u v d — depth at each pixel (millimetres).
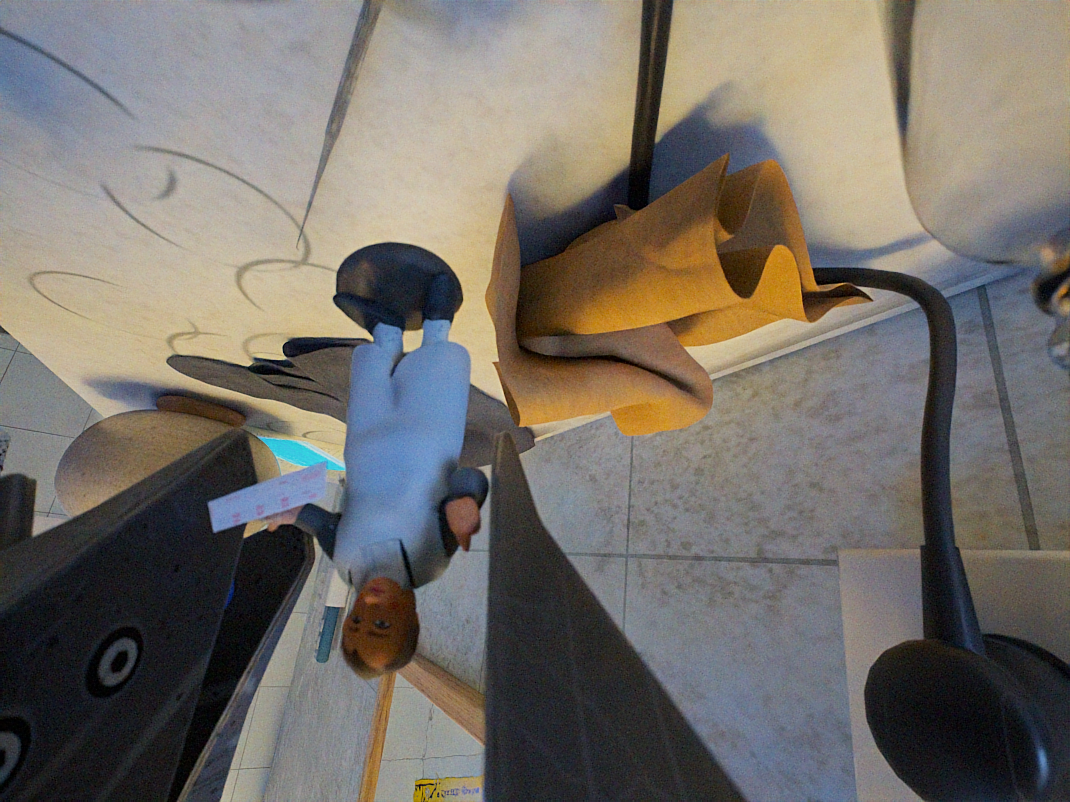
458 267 212
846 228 166
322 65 130
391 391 88
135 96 146
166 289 260
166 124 155
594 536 360
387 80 133
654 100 123
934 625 123
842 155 139
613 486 355
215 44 128
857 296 186
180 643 77
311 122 148
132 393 465
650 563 304
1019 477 165
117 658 65
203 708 113
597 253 151
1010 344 176
